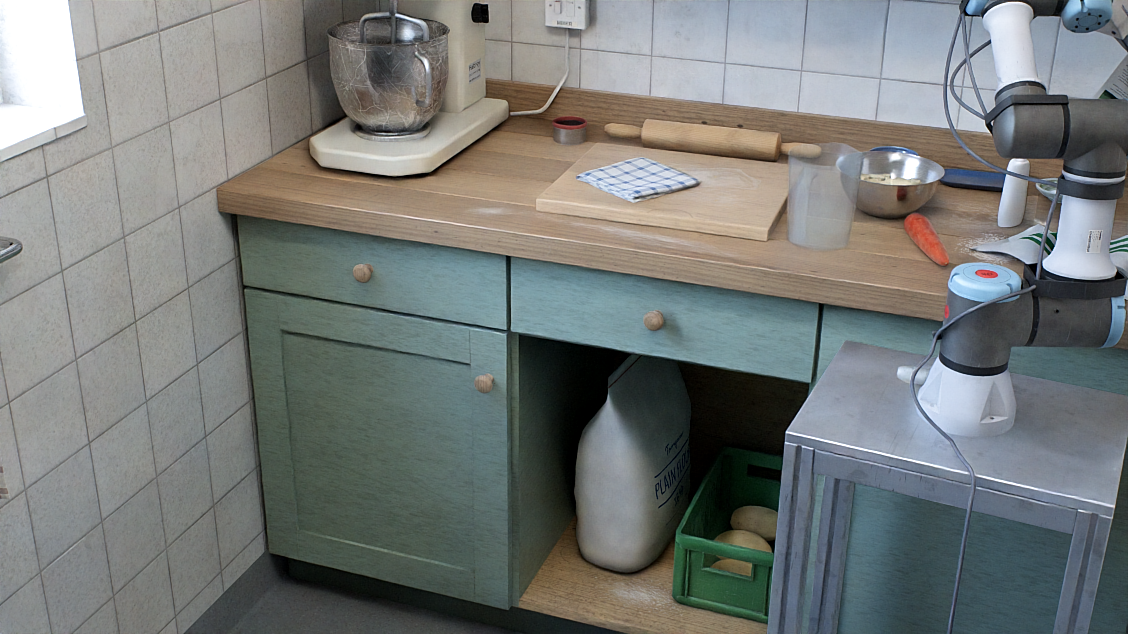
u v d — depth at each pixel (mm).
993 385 1757
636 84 2706
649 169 2390
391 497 2579
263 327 2513
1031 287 1710
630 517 2581
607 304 2238
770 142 2517
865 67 2535
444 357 2396
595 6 2671
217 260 2426
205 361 2440
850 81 2555
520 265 2266
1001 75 1701
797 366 2162
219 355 2481
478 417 2422
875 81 2538
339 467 2595
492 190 2386
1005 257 2129
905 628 2295
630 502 2567
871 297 2035
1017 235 2193
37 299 1993
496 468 2454
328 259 2399
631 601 2585
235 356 2533
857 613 2317
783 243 2172
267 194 2353
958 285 1724
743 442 2927
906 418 1810
